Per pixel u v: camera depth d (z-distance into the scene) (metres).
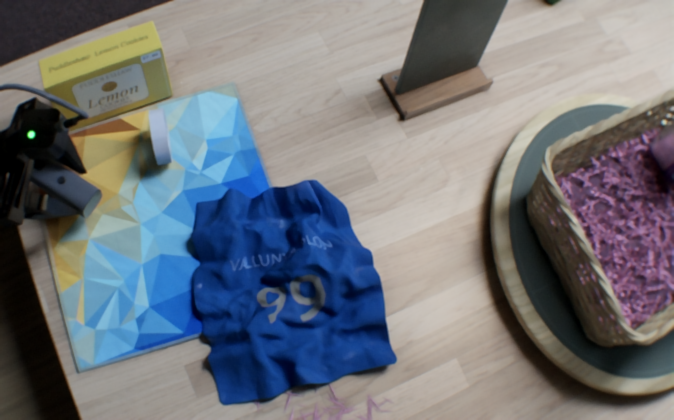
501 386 0.805
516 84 0.968
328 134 0.928
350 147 0.922
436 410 0.794
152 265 0.852
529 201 0.845
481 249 0.872
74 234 0.865
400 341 0.826
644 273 0.766
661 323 0.691
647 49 1.009
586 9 1.033
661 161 0.804
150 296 0.837
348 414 0.792
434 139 0.929
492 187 0.905
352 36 0.990
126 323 0.824
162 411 0.788
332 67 0.968
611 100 0.919
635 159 0.833
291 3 1.010
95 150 0.909
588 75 0.981
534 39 1.002
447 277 0.857
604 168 0.815
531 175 0.868
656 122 0.908
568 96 0.964
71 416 0.957
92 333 0.818
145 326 0.823
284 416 0.790
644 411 0.787
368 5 1.013
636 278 0.770
